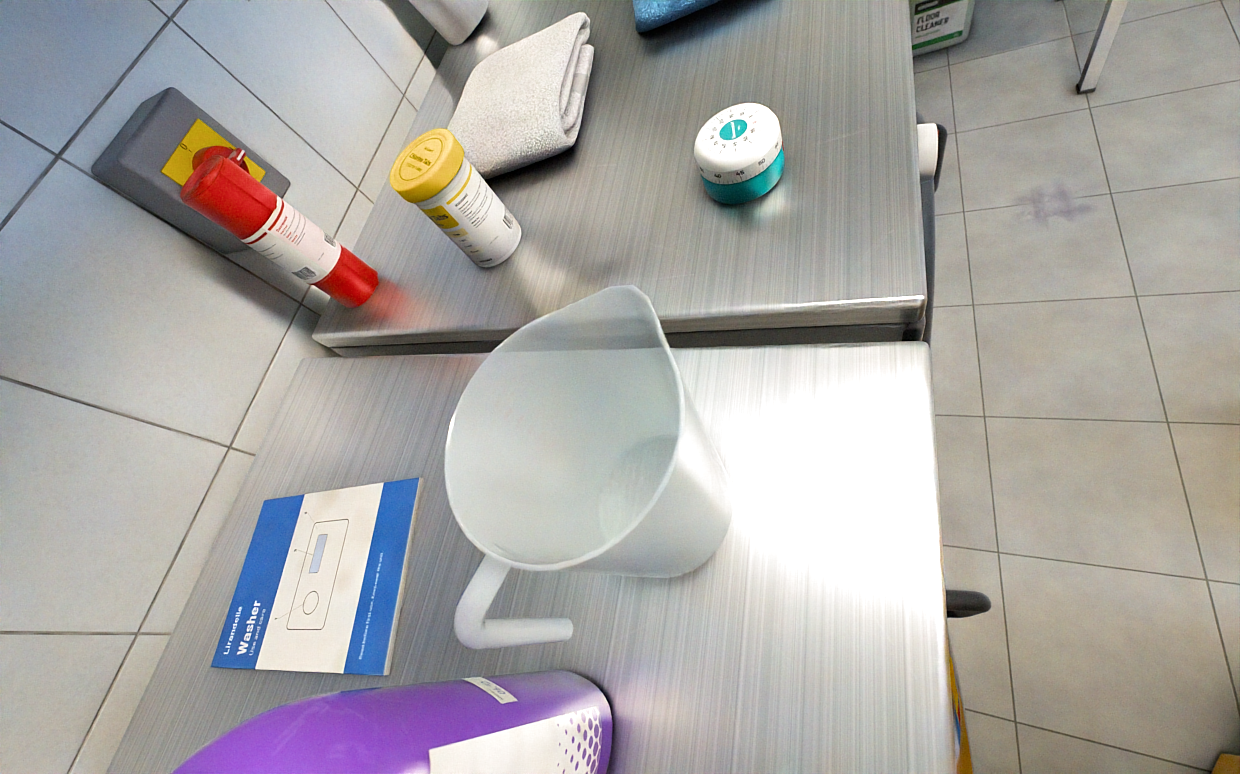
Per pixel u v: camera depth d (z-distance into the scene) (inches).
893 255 13.29
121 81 19.60
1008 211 51.52
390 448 18.41
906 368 11.94
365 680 14.64
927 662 9.52
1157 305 42.75
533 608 13.37
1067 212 49.04
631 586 12.52
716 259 15.74
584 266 18.15
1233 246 42.25
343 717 6.22
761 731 10.15
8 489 17.01
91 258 18.85
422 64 33.22
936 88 61.68
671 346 17.32
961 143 57.06
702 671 11.06
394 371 20.25
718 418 13.44
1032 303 46.93
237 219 18.55
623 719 11.32
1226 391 38.57
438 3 29.55
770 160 15.08
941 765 8.86
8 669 17.02
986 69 59.80
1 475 16.87
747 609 11.20
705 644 11.26
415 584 15.34
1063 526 39.26
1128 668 34.65
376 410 19.69
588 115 22.14
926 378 11.69
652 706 11.18
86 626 18.75
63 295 18.18
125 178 18.50
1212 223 43.58
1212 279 41.90
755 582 11.36
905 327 13.56
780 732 10.02
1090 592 37.04
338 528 17.46
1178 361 40.57
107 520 19.27
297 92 25.78
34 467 17.55
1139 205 46.61
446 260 22.03
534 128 20.78
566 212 19.90
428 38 33.68
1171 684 33.52
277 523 18.96
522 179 22.20
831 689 9.96
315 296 26.67
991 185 53.46
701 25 21.40
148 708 18.01
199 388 21.96
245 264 23.61
